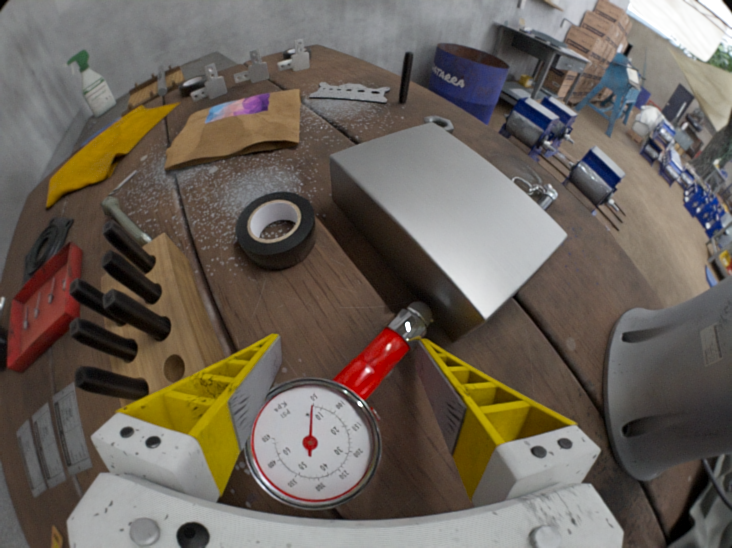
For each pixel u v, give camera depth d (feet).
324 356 0.478
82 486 0.262
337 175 0.543
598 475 0.346
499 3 4.351
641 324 0.436
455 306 0.420
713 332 0.200
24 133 0.670
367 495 0.363
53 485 0.223
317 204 0.649
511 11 4.722
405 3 3.712
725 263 4.050
